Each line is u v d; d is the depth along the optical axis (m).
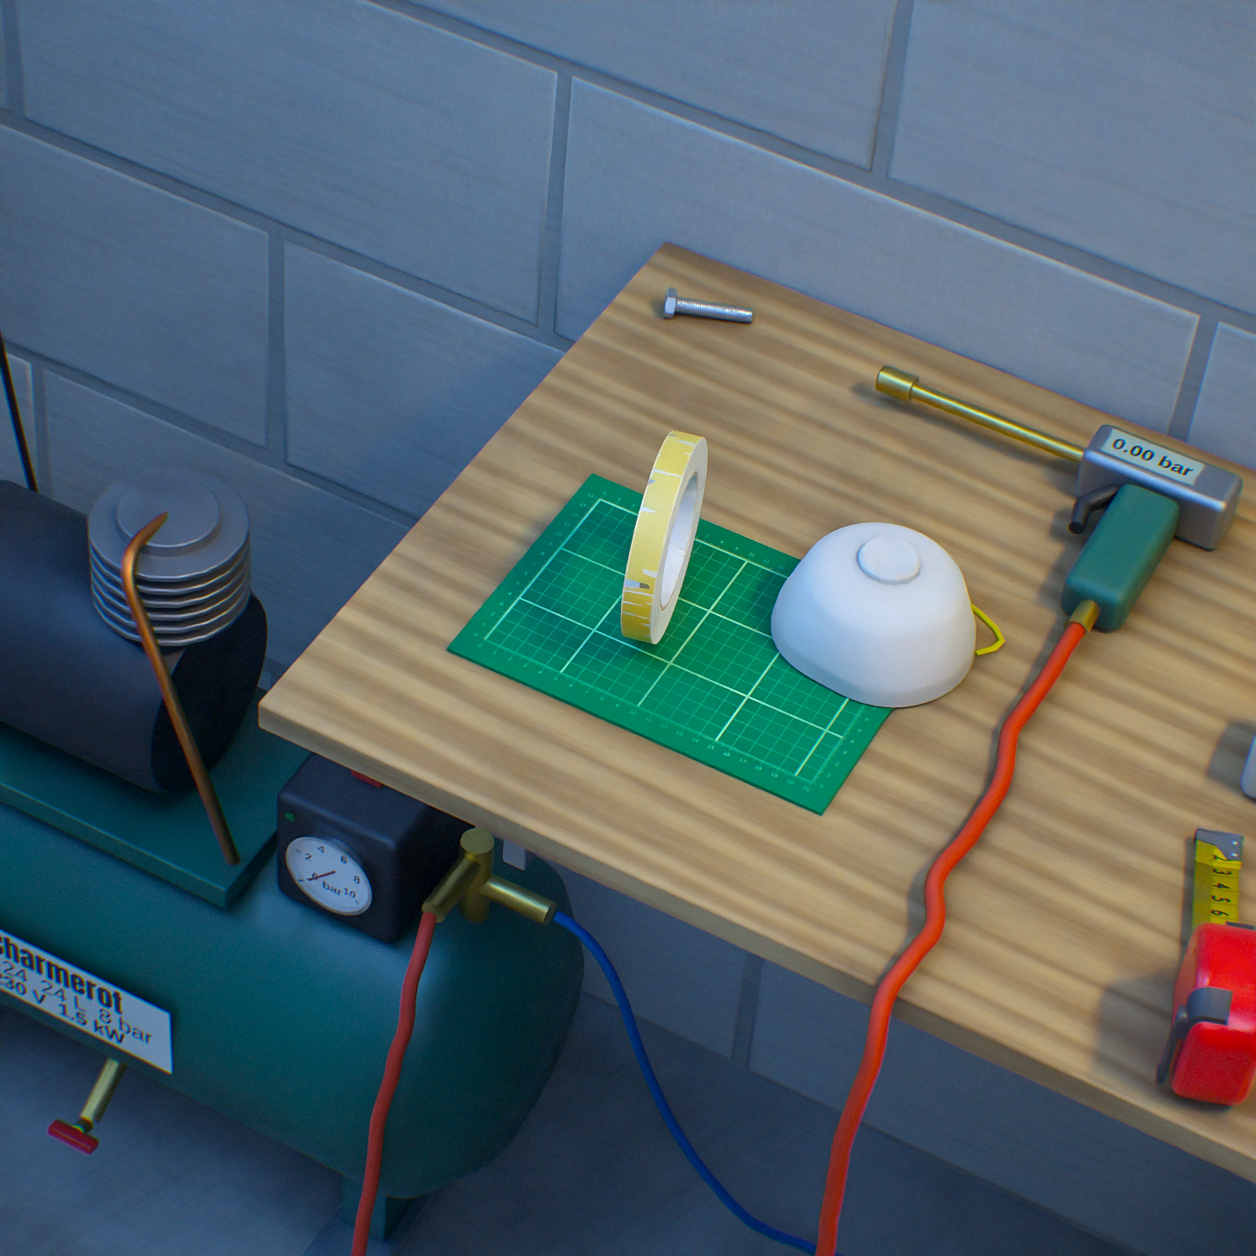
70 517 2.269
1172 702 1.844
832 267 2.066
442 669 1.820
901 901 1.722
